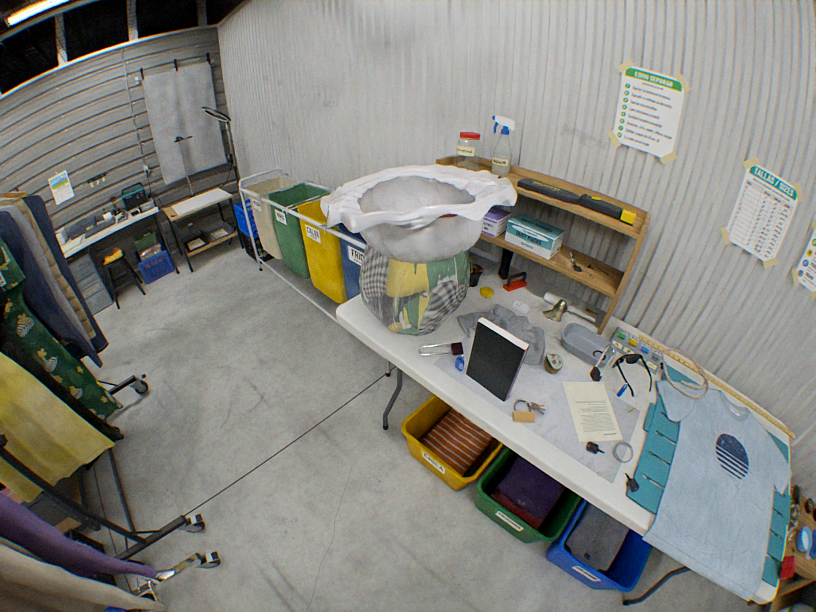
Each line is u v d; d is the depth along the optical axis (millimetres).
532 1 717
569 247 1116
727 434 611
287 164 2466
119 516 1055
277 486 1320
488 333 771
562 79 838
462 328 1060
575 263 1023
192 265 2940
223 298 2473
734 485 481
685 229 765
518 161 1146
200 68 2320
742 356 722
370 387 1788
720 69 419
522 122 1045
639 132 739
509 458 1386
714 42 377
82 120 1764
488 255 1391
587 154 927
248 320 2251
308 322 2226
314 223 1637
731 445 578
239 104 2591
